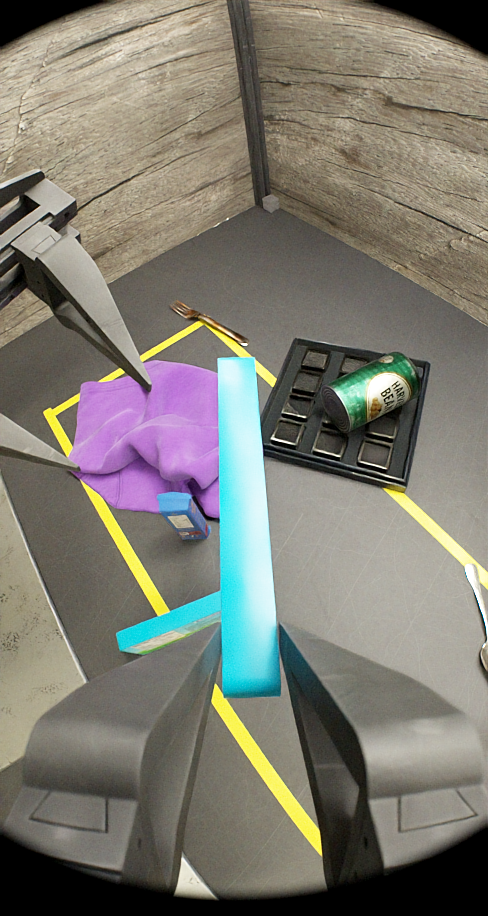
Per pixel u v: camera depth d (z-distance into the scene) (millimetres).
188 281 818
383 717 62
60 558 540
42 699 437
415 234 654
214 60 659
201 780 383
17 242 176
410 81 484
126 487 578
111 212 759
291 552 498
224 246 865
